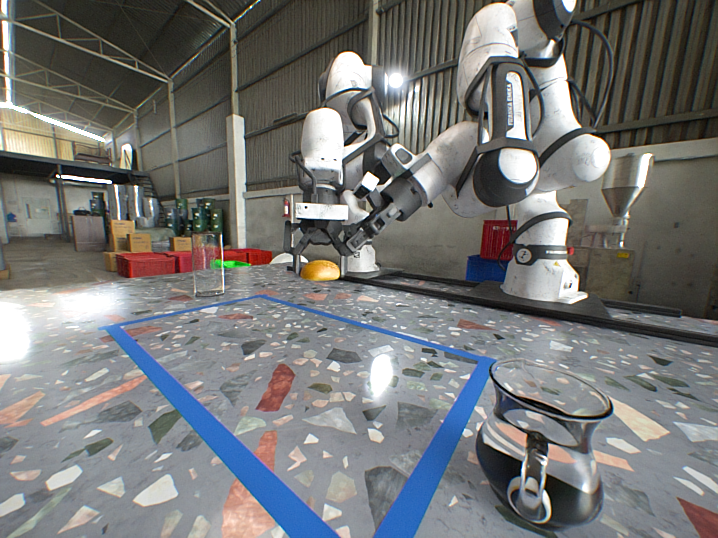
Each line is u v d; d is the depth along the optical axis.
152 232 7.396
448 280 0.980
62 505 0.181
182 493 0.192
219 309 0.611
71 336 0.446
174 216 8.984
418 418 0.275
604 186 2.757
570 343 0.477
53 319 0.520
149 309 0.596
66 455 0.220
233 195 7.988
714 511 0.190
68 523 0.171
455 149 0.487
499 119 0.429
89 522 0.172
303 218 0.447
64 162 11.035
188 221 8.745
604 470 0.221
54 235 12.660
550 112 0.613
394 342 0.460
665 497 0.199
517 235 0.721
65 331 0.465
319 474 0.210
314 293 0.785
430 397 0.311
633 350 0.456
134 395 0.299
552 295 0.667
